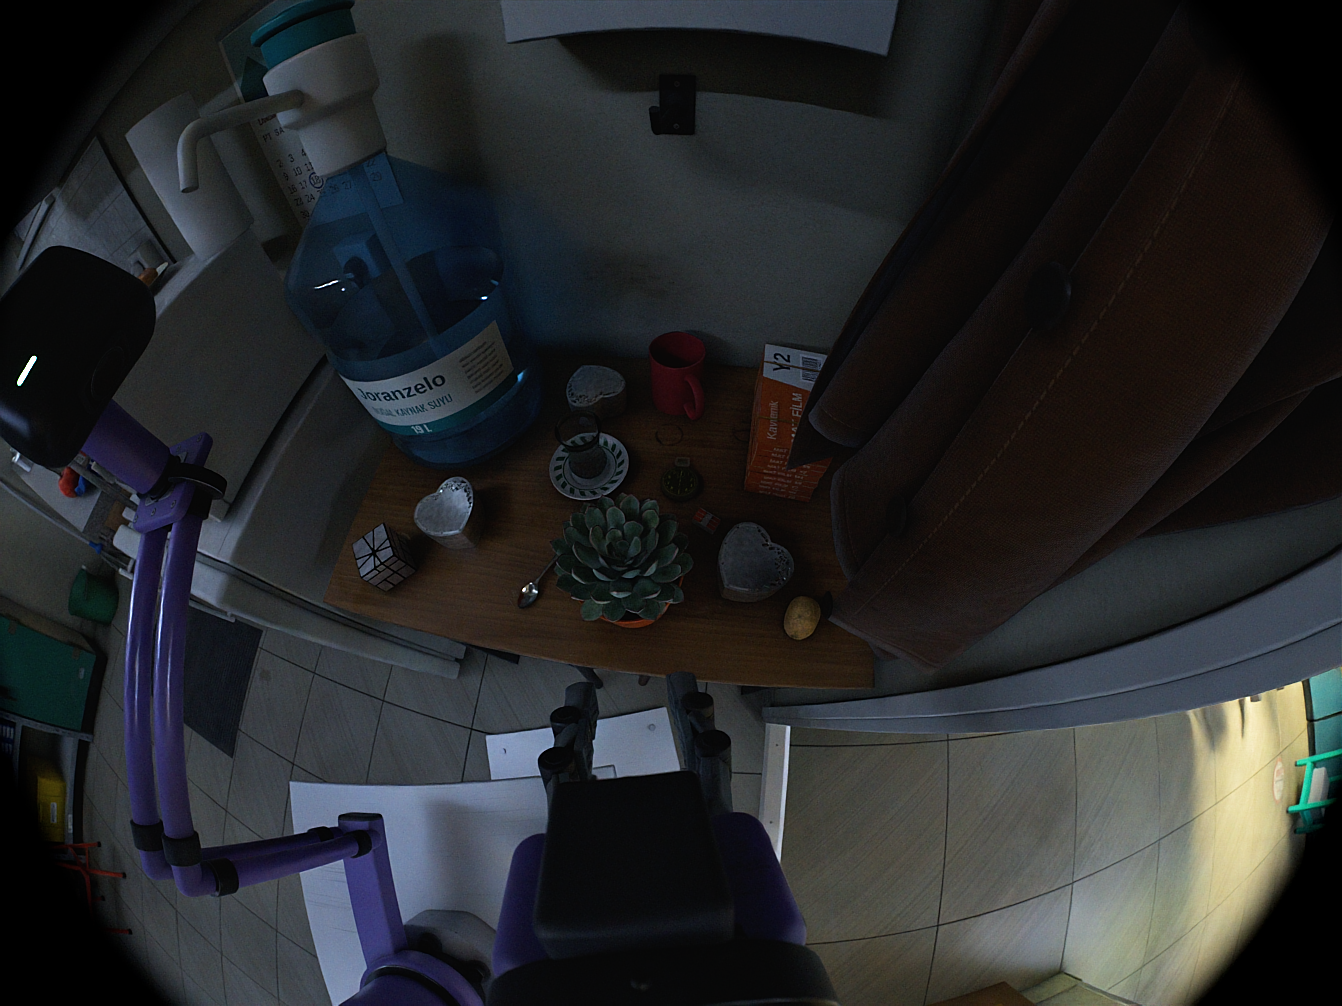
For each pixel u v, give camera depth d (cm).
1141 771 82.2
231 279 33.5
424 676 107.3
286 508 48.0
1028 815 83.7
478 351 42.0
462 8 22.9
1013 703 22.6
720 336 64.4
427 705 103.1
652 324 63.6
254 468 44.9
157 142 14.8
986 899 72.0
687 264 53.4
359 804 30.9
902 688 40.6
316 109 18.3
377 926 19.1
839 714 54.5
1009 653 25.3
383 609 45.9
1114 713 14.2
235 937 47.1
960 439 11.8
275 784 82.5
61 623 67.9
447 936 22.3
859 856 84.4
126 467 10.4
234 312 35.6
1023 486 10.8
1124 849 68.6
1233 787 63.2
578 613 47.0
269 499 44.6
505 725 102.3
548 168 41.6
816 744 101.3
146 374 24.4
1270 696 77.8
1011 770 92.1
